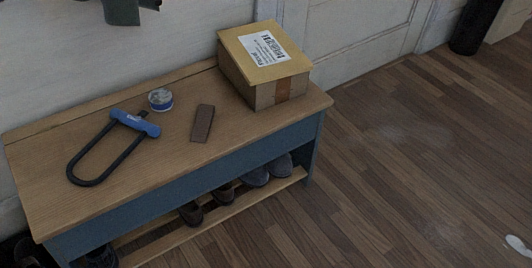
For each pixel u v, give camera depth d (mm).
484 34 2060
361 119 1829
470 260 1382
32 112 1147
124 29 1139
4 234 1369
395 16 1869
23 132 1115
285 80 1145
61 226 924
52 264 1295
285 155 1495
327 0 1529
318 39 1668
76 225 943
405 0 1830
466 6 2021
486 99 1929
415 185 1589
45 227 921
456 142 1743
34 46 1031
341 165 1651
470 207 1524
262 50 1178
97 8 1057
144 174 1025
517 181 1608
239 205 1412
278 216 1488
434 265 1369
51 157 1057
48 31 1026
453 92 1960
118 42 1154
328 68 1821
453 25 2177
